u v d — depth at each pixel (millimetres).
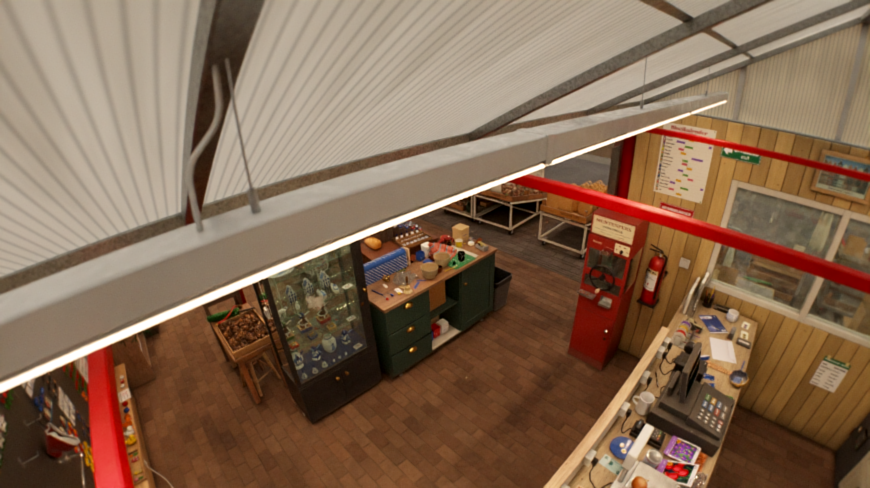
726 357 2299
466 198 7146
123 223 749
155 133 447
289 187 1087
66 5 192
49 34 205
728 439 2616
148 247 310
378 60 543
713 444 1646
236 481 2593
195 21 285
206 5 245
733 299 2712
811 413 2384
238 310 3566
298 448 2904
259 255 355
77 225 608
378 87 659
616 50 952
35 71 229
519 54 745
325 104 638
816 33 1748
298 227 376
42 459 1163
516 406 3237
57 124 309
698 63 1619
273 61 420
